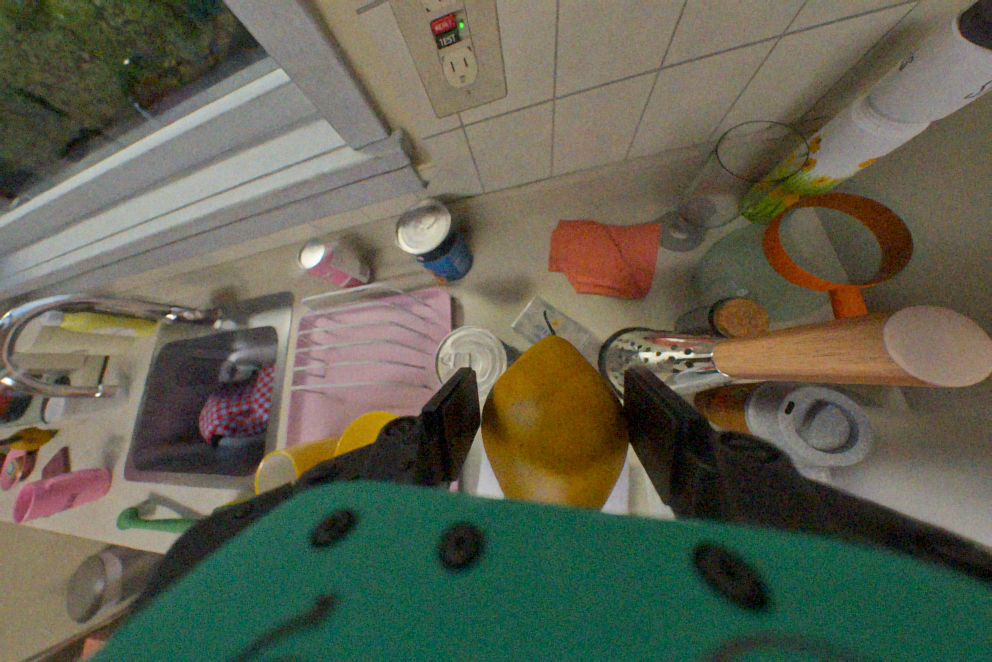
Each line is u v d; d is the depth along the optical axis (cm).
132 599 131.9
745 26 19.3
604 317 34.3
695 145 31.0
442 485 7.6
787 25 19.3
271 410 44.4
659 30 19.4
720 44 20.4
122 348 59.5
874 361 8.0
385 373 40.2
